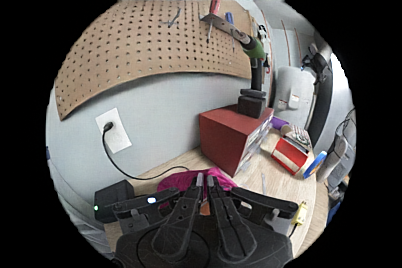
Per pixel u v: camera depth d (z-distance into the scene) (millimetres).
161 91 207
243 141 167
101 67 65
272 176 214
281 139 221
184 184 144
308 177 143
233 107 314
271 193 168
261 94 180
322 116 319
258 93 184
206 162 304
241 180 229
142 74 140
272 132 438
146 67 137
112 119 144
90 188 106
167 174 263
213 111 276
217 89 325
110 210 83
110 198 109
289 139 210
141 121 205
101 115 119
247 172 250
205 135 275
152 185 223
